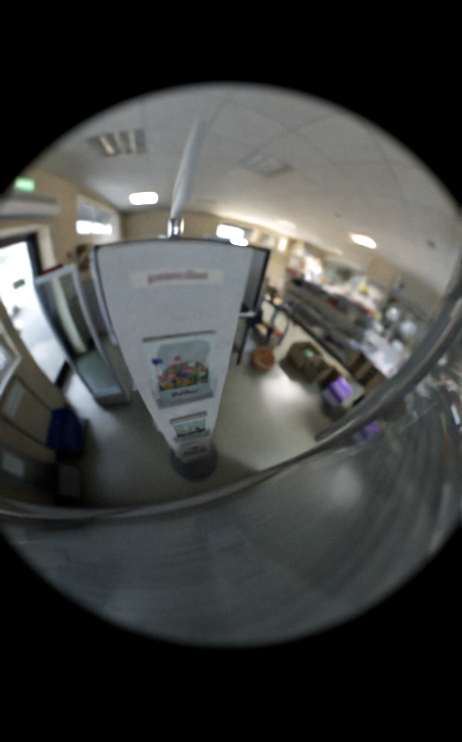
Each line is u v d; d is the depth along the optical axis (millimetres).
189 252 145
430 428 81
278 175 991
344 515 88
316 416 1845
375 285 2750
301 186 1100
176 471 1151
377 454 163
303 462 607
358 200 764
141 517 359
